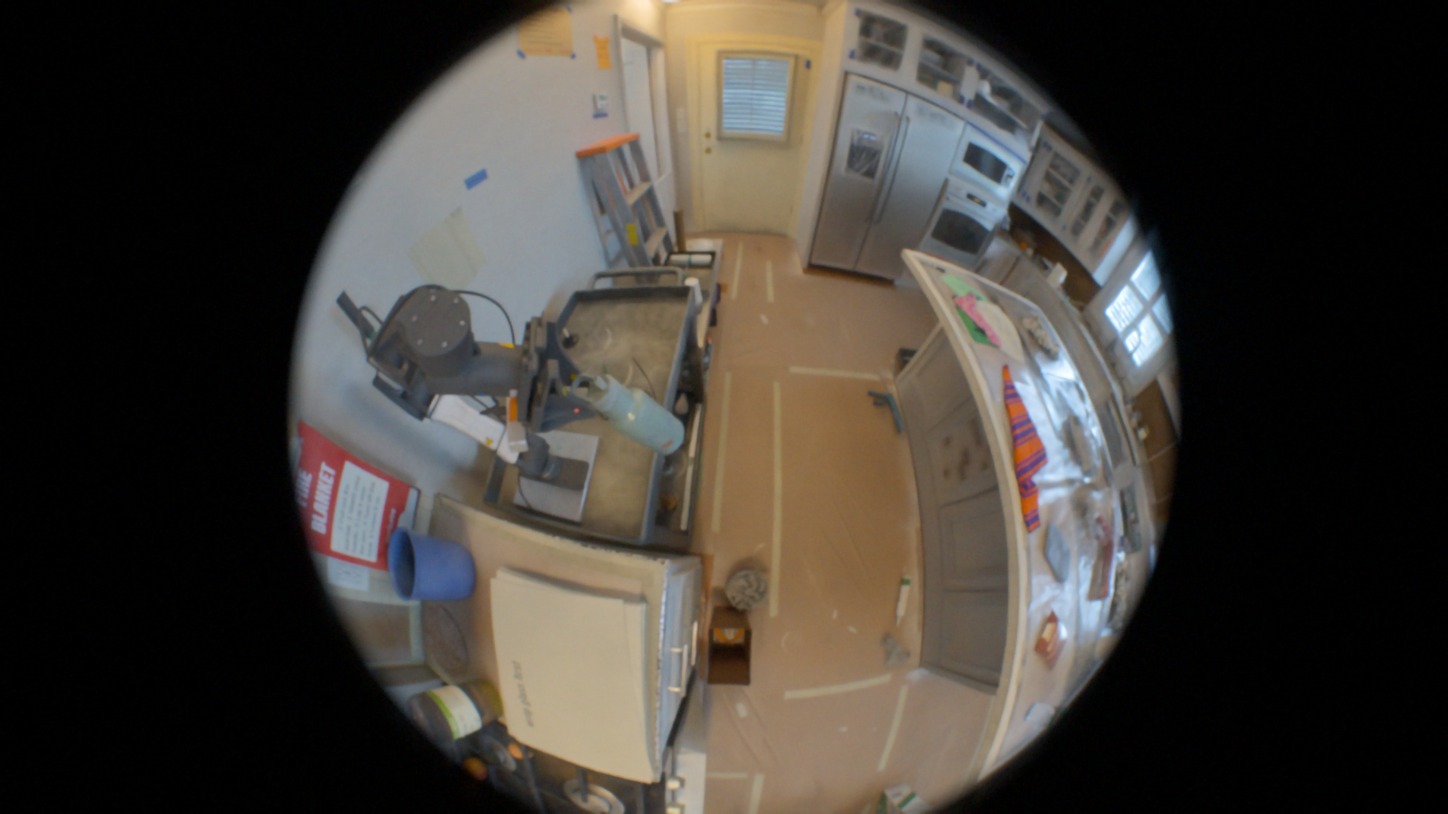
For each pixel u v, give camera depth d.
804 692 0.847
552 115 0.463
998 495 0.748
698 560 1.077
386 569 0.177
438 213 0.281
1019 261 1.580
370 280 0.165
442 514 0.379
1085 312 1.095
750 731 0.736
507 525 0.394
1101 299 0.840
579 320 0.826
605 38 0.360
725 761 0.625
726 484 1.365
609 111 0.752
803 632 1.012
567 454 0.584
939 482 1.152
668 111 1.382
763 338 1.839
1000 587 0.599
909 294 2.232
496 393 0.211
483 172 0.351
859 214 1.674
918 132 0.953
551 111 0.446
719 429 1.510
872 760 0.546
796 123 1.515
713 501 1.322
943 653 0.741
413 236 0.239
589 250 1.048
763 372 1.699
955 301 0.756
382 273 0.191
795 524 1.273
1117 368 0.779
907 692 0.773
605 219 1.111
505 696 0.199
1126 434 0.568
